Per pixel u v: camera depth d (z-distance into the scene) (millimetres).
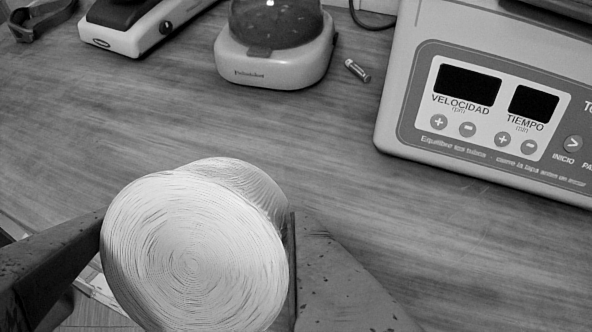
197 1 544
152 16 487
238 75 432
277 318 277
